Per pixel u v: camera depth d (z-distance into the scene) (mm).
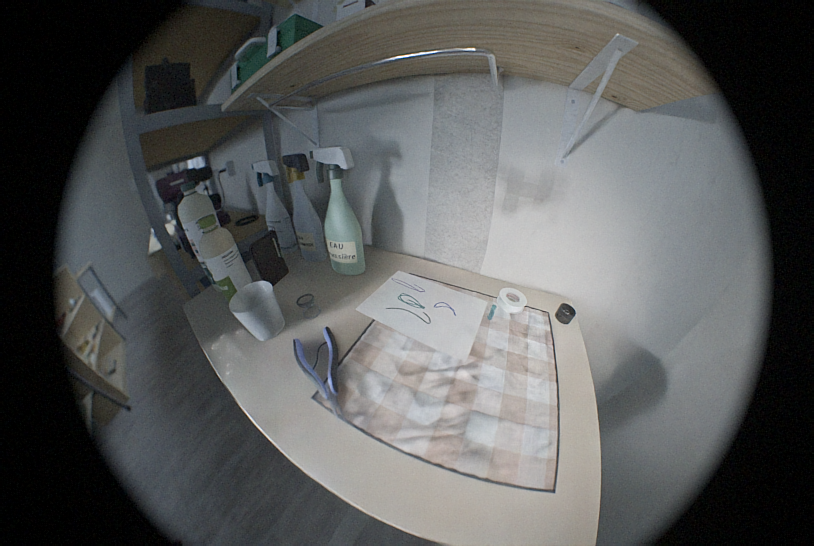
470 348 275
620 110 151
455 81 249
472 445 164
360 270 417
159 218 223
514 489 117
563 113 209
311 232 411
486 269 446
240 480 404
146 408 406
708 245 135
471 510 106
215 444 488
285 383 210
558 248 343
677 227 178
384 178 423
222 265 247
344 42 139
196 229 247
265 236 332
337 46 146
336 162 289
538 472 127
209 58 233
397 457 155
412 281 408
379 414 194
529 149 273
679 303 225
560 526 69
